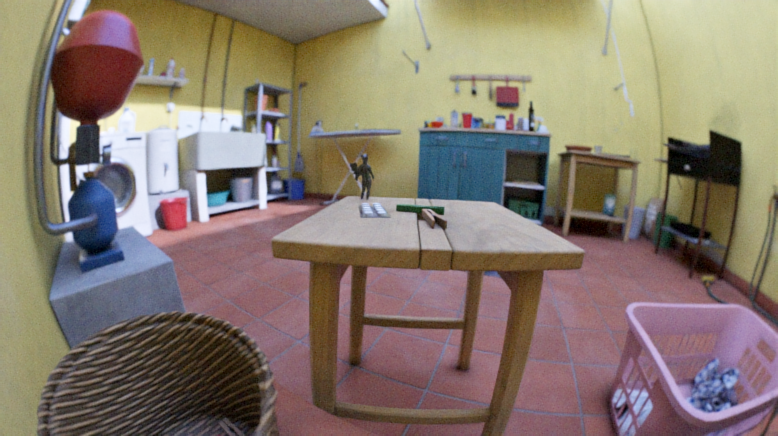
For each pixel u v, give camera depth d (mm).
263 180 2699
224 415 187
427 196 2342
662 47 1185
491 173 2056
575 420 348
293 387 505
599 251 1451
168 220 1647
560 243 232
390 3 2595
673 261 1101
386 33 2713
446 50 2469
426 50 2563
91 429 53
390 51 2744
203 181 2012
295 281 1079
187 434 147
